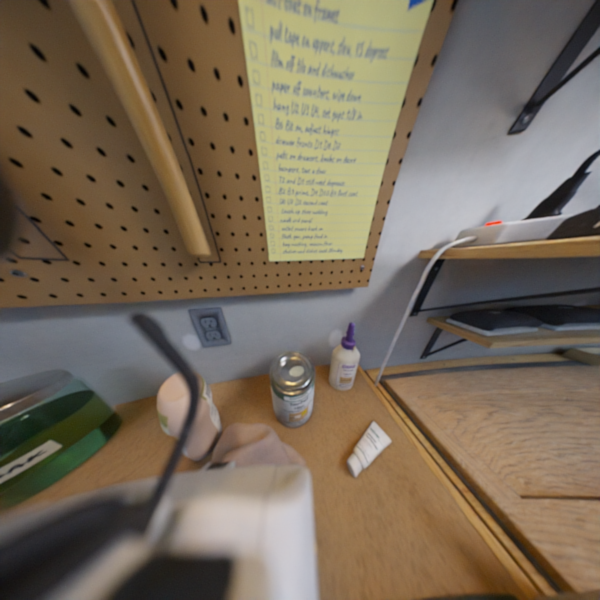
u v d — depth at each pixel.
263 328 0.345
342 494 0.224
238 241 0.233
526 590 0.195
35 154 0.178
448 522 0.216
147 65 0.164
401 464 0.253
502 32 0.221
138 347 0.312
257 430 0.221
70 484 0.263
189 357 0.345
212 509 0.068
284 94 0.180
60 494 0.257
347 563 0.190
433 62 0.197
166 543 0.066
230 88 0.173
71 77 0.163
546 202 0.283
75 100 0.167
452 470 0.293
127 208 0.199
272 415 0.314
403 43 0.186
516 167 0.289
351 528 0.205
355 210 0.243
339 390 0.364
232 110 0.179
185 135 0.181
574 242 0.189
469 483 0.280
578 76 0.256
